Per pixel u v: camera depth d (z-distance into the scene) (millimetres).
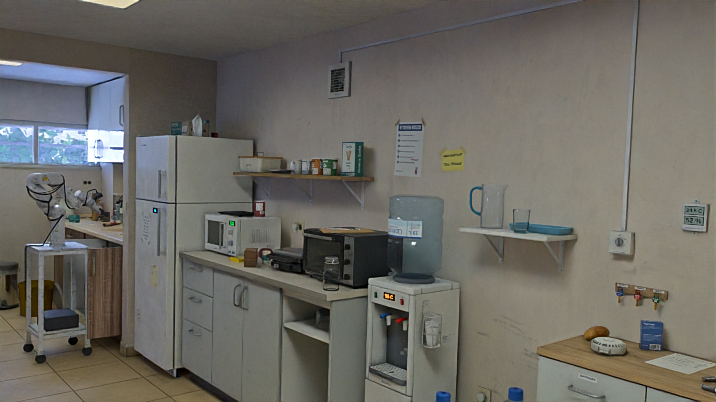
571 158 2595
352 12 3405
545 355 2239
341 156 3811
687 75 2234
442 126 3157
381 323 3064
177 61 4864
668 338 2299
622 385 2024
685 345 2253
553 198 2664
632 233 2374
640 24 2363
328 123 3909
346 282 3069
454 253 3106
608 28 2462
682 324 2260
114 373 4379
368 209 3619
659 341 2266
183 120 4926
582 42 2549
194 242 4310
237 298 3637
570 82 2594
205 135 4591
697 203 2202
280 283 3222
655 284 2333
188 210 4267
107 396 3943
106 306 4788
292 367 3349
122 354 4804
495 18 2875
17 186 6536
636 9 2362
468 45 3017
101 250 4739
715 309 2173
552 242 2671
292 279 3287
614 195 2452
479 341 2990
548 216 2684
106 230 5829
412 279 2907
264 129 4515
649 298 2351
